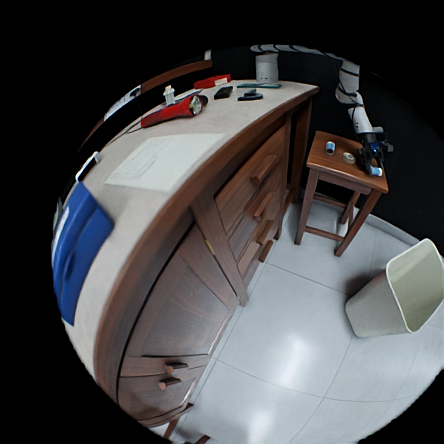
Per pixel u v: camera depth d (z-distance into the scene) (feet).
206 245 1.265
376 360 2.625
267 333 3.009
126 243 0.582
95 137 1.003
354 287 3.322
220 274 1.693
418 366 2.299
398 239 3.771
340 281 3.387
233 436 1.968
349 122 2.221
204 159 0.776
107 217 0.558
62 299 0.309
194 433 1.890
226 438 1.917
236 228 1.640
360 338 2.872
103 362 0.408
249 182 1.498
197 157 0.781
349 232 2.871
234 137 0.867
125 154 0.945
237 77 2.048
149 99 1.471
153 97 1.509
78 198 0.407
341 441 1.602
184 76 1.676
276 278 3.448
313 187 2.356
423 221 2.924
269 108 1.094
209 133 0.909
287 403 2.393
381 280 1.842
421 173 2.134
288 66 1.587
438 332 2.573
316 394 2.445
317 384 2.541
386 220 3.586
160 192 0.690
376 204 3.401
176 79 1.596
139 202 0.674
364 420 1.902
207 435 1.912
